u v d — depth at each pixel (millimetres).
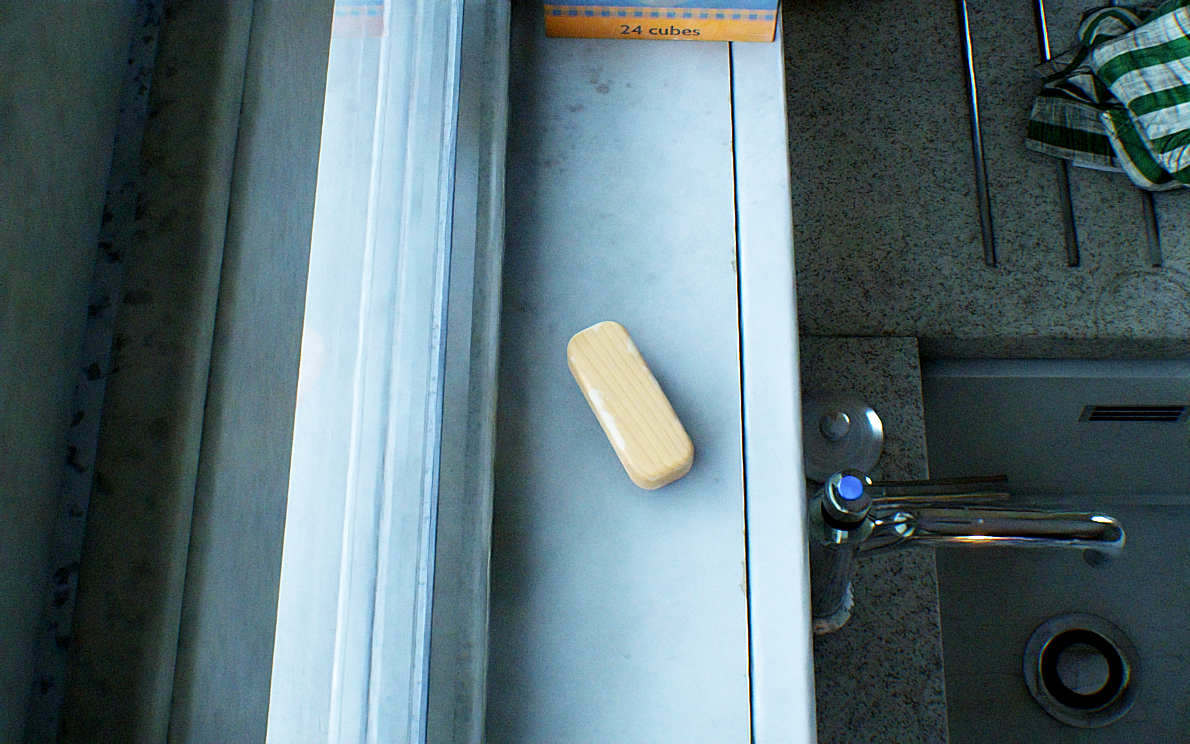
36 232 269
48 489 276
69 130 286
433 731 882
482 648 948
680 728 942
